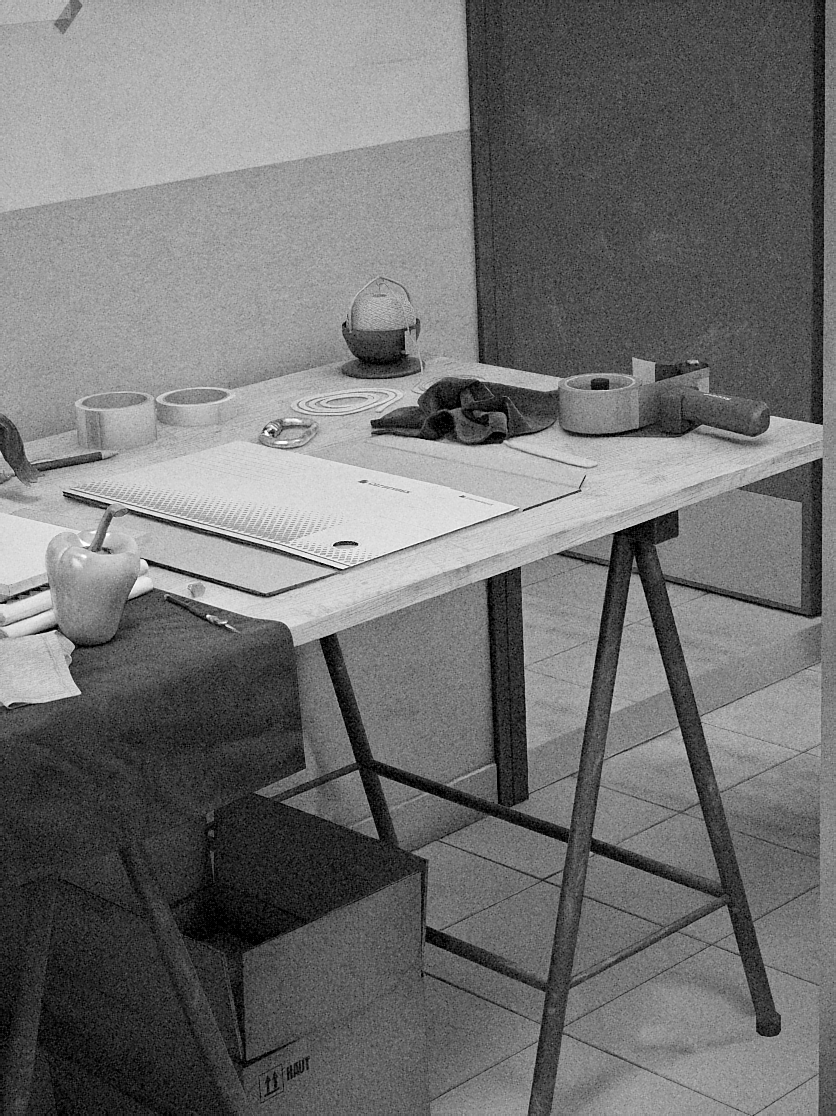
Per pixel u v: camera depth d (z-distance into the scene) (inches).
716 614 172.73
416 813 135.78
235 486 100.95
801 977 119.82
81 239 112.20
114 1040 103.51
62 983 105.44
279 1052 98.28
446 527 94.31
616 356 177.70
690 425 107.53
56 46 109.23
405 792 135.32
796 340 165.29
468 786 138.51
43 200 110.32
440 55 126.47
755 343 167.95
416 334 120.62
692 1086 110.21
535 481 100.51
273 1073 98.23
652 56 168.23
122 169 113.18
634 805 140.96
